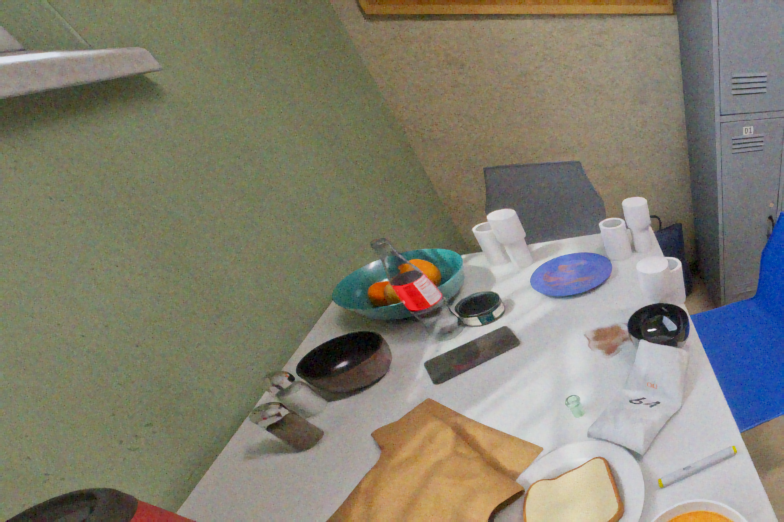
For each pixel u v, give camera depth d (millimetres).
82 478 420
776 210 1609
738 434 568
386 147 1218
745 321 1183
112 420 454
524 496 483
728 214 1537
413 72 1268
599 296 832
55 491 400
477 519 419
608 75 1464
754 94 1274
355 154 1049
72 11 513
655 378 602
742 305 1218
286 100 850
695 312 1936
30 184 436
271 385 535
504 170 1292
